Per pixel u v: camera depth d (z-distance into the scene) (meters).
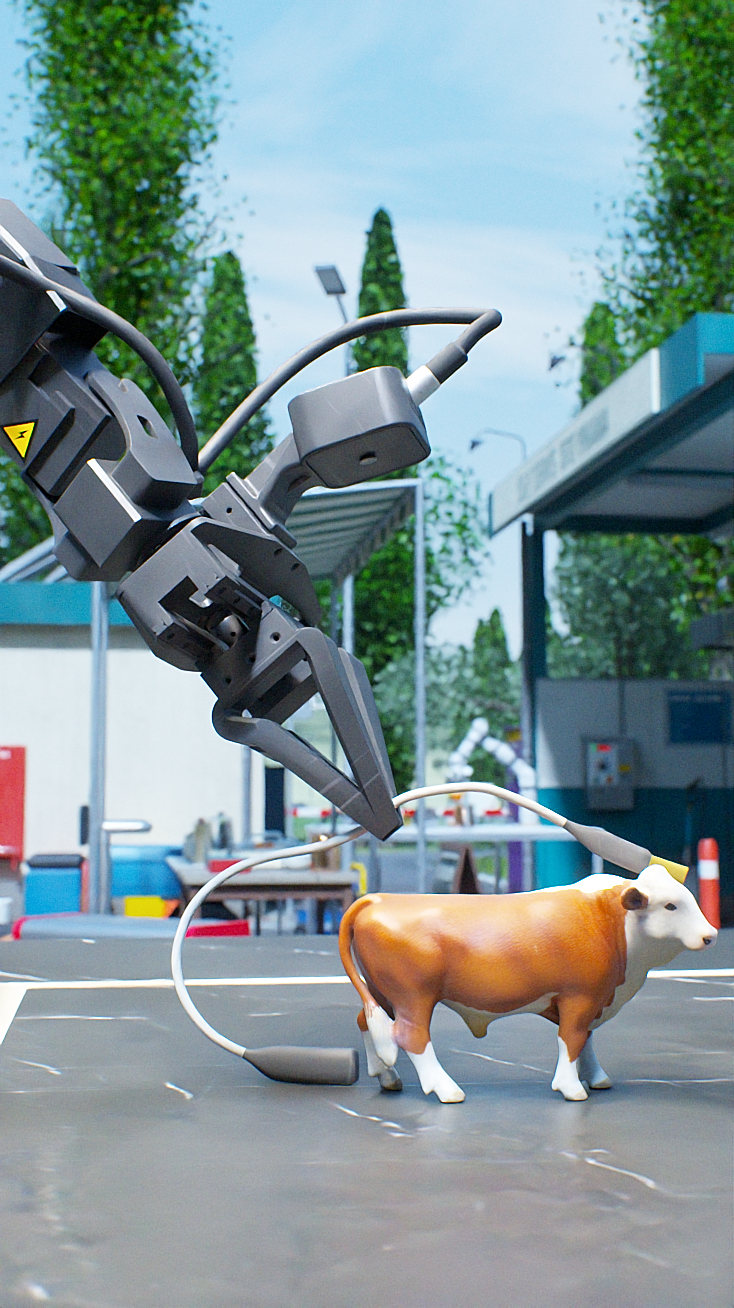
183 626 0.556
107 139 19.353
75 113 19.753
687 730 13.411
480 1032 0.562
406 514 5.912
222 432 0.664
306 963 1.034
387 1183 0.429
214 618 0.617
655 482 11.131
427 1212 0.398
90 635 13.779
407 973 0.546
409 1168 0.447
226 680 0.588
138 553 0.619
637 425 9.441
